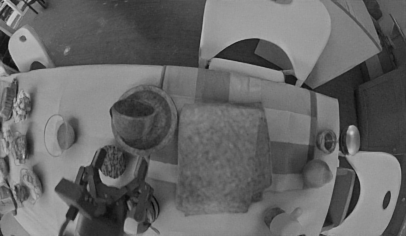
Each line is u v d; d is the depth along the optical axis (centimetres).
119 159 28.8
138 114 30.6
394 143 50.9
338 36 52.7
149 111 29.6
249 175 27.3
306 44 43.6
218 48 53.1
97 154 23.0
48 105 32.9
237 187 27.0
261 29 45.8
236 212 28.2
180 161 28.5
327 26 33.1
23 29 29.4
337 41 56.0
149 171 30.6
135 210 18.0
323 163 25.2
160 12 121.5
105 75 33.8
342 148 21.3
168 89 33.0
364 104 93.2
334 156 30.7
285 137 30.7
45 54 42.6
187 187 27.1
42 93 33.5
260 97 32.8
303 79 53.9
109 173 28.1
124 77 33.6
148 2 124.2
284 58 100.0
